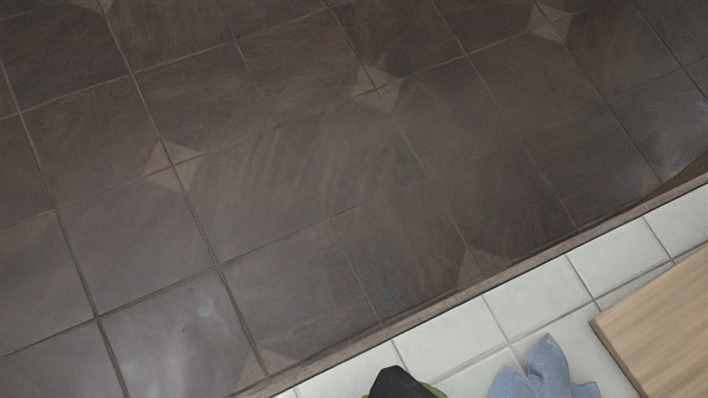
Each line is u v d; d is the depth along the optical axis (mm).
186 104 1699
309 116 1724
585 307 691
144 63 1729
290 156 1676
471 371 654
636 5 1983
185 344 1477
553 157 1757
